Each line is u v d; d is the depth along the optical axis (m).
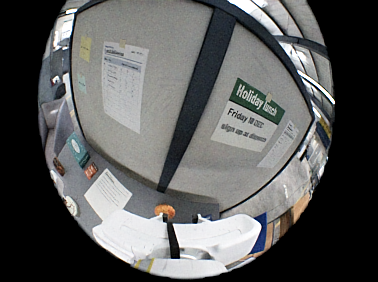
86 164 0.329
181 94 0.295
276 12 1.642
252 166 0.401
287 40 2.153
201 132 0.339
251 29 0.185
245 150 0.356
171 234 0.055
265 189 1.266
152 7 0.202
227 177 0.446
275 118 0.282
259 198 1.098
